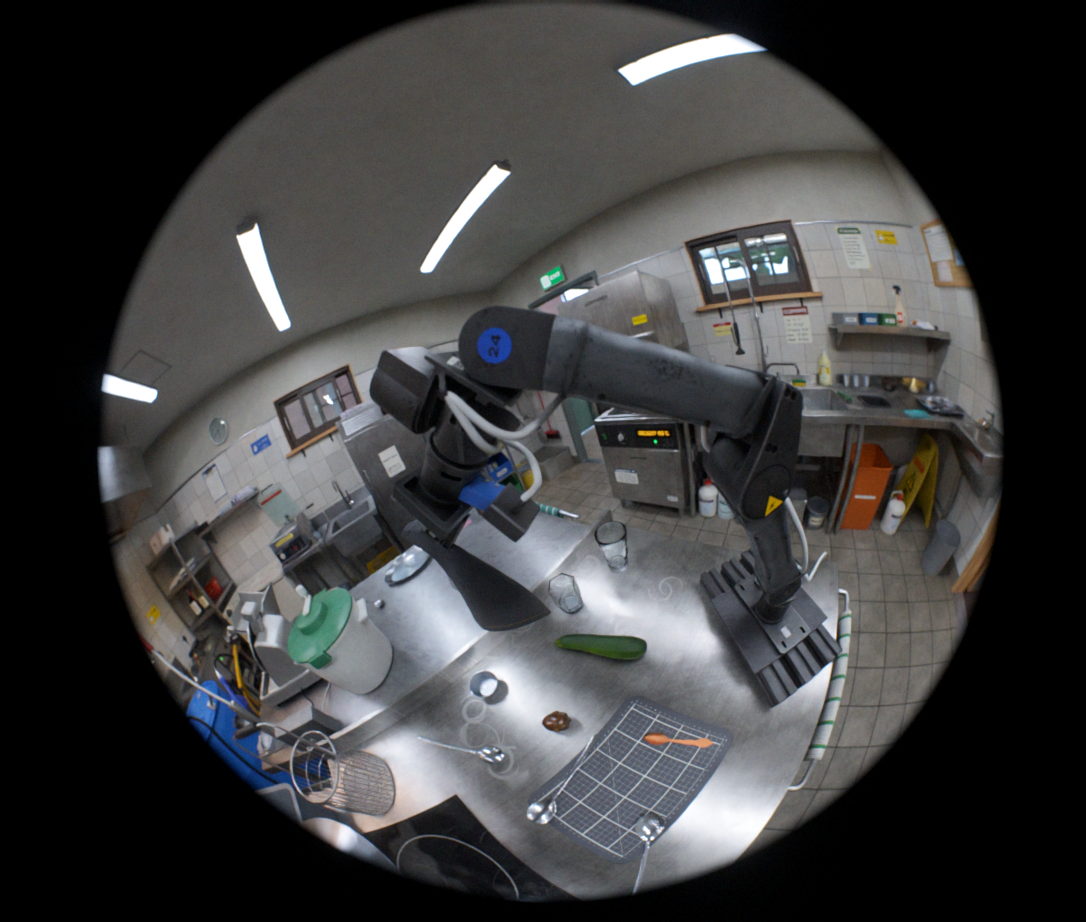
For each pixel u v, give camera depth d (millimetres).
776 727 114
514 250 1996
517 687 372
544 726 265
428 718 299
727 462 194
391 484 1743
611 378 163
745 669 247
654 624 428
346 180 421
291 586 1096
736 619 319
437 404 200
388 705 280
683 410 167
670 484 1669
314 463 1709
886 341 538
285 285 770
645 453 1707
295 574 1180
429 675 366
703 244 1280
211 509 818
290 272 711
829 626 200
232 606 610
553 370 163
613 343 155
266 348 1155
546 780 169
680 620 411
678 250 1394
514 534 224
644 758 174
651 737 207
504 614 286
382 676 392
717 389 155
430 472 220
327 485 1802
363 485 2067
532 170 882
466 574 301
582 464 3266
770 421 143
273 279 635
